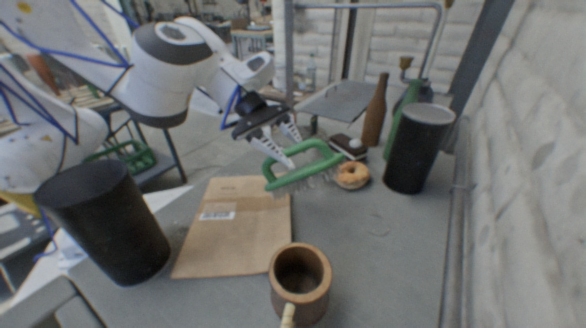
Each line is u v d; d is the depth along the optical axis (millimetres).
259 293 371
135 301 364
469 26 1283
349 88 1501
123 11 3499
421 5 738
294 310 295
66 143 477
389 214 506
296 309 292
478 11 1237
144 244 356
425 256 422
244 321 339
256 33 3469
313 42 1812
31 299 369
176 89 356
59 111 488
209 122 2844
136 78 341
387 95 1395
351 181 559
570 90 266
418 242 446
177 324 337
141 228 344
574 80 266
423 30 1401
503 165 370
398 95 1393
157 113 381
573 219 188
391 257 421
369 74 1705
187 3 10476
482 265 311
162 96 357
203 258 417
